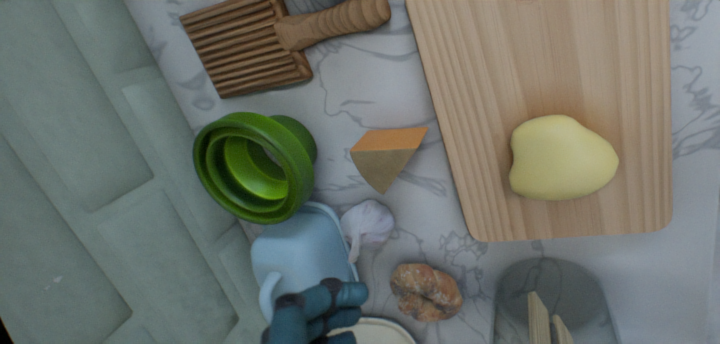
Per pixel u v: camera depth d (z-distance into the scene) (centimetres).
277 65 32.6
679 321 37.2
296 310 16.8
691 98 28.0
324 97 34.7
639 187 29.8
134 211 33.9
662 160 28.5
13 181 26.4
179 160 38.7
